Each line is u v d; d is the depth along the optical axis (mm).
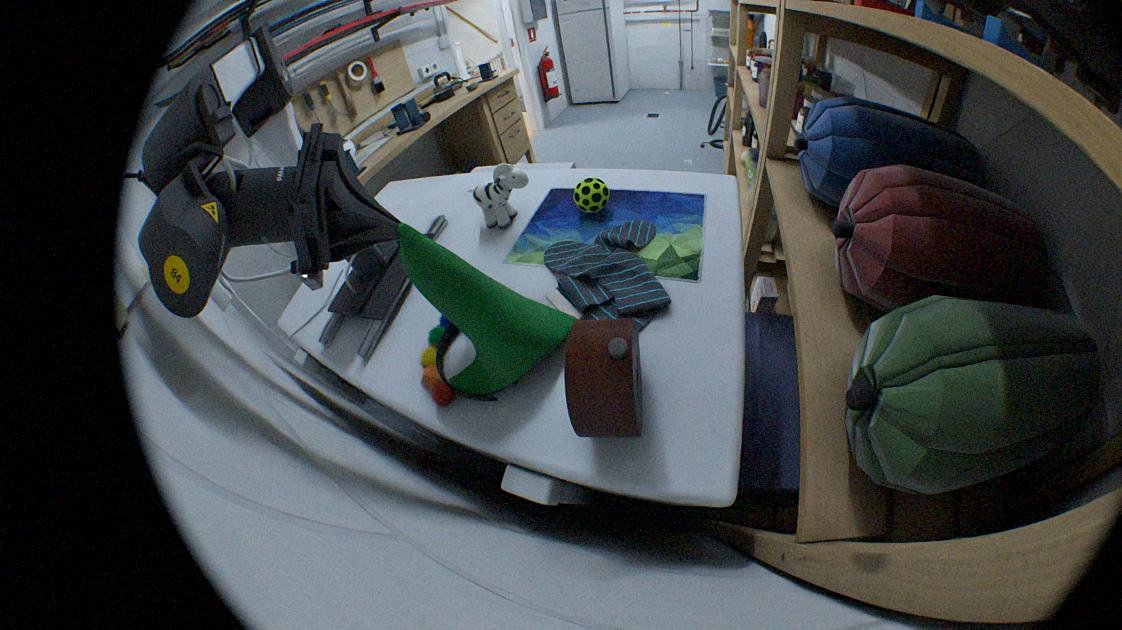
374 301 403
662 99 3367
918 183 243
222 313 250
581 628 85
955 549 57
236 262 512
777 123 568
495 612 76
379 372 348
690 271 438
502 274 459
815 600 127
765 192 702
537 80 2684
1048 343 108
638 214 529
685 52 3251
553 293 425
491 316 287
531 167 695
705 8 2772
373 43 947
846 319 356
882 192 265
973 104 340
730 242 473
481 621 64
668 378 338
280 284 757
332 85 810
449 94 1299
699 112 3021
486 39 3307
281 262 758
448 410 316
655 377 340
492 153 1725
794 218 490
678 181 593
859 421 206
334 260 181
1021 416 99
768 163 613
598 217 531
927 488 138
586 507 894
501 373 313
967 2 94
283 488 60
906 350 174
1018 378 106
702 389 327
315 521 59
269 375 242
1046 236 206
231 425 55
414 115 986
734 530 435
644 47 3283
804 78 804
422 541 121
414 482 282
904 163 351
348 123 983
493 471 971
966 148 321
